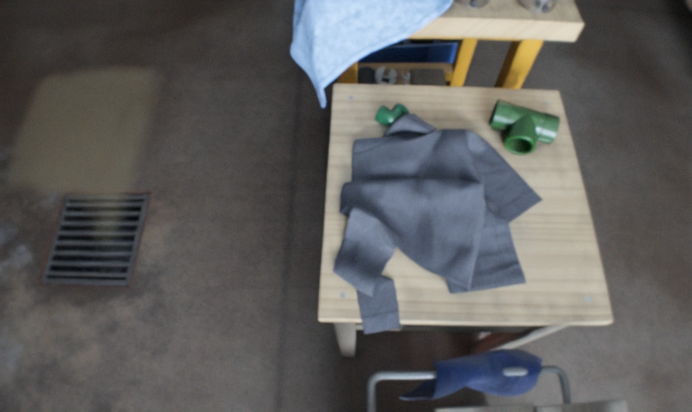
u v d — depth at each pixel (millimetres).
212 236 1152
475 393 972
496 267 529
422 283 524
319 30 607
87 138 1304
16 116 1351
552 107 654
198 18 1558
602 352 1010
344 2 578
